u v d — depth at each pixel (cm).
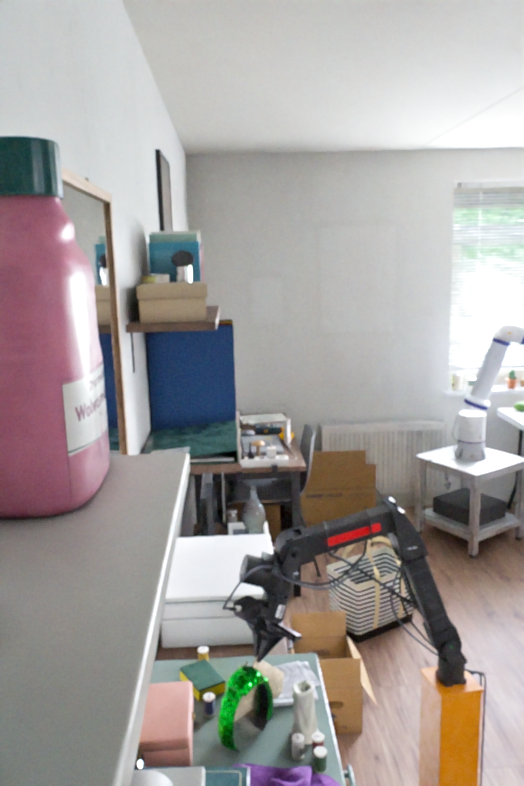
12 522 46.2
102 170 136.6
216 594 184.7
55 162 48.0
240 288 441.1
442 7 182.6
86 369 48.6
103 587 36.6
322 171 428.9
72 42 113.2
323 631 278.5
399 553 141.0
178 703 137.9
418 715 259.4
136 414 172.1
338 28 197.1
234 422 194.8
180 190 366.5
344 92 274.0
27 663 29.8
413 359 455.7
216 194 428.8
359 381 457.0
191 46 209.9
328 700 247.0
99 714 26.3
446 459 408.5
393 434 451.3
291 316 446.3
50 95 97.6
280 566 138.8
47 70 96.4
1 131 75.6
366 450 452.4
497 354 409.0
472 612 332.7
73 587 36.6
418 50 220.5
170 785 61.4
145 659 30.1
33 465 45.4
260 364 451.7
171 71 236.8
